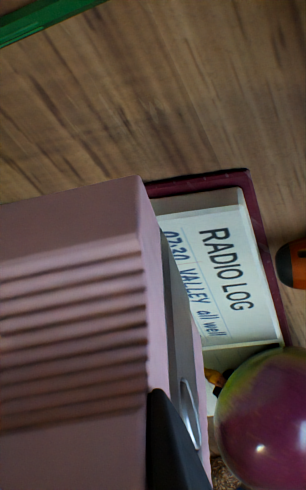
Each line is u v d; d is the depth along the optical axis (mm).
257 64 220
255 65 221
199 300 345
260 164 268
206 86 229
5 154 258
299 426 359
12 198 284
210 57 217
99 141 253
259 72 223
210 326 376
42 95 230
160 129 248
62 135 249
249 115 242
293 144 258
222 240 292
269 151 261
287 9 201
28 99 232
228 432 375
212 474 711
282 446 359
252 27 206
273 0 198
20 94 229
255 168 271
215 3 198
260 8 200
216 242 294
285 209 298
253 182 279
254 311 360
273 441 360
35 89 227
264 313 362
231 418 374
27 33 197
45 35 207
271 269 341
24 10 194
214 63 219
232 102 236
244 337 392
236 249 300
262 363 382
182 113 240
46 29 205
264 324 376
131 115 240
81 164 265
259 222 301
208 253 302
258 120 245
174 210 275
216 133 251
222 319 368
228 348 407
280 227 312
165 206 277
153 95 232
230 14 202
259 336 391
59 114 239
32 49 212
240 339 395
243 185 275
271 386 368
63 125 244
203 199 275
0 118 240
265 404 365
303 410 361
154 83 227
